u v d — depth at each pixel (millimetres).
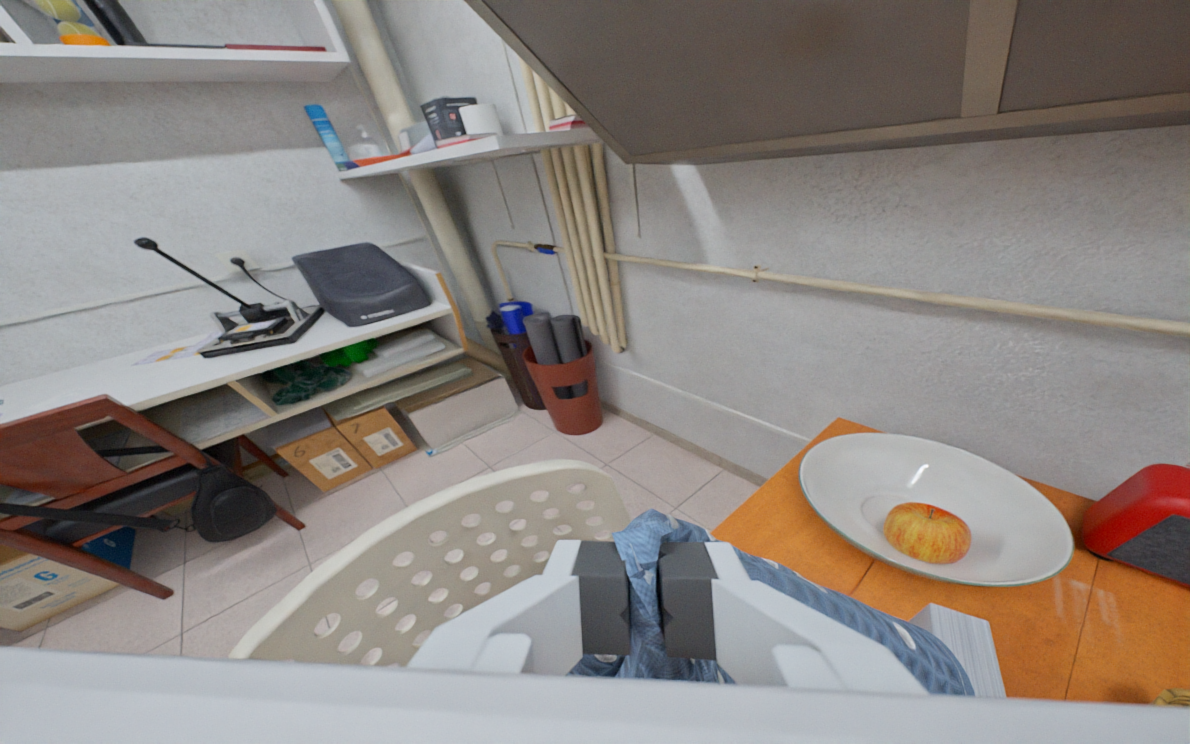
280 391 1325
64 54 868
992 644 303
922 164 602
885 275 724
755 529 534
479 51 1116
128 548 1422
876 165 641
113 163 1135
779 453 1209
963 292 658
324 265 1376
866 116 447
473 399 1762
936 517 451
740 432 1283
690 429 1480
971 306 617
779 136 530
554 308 1677
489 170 1423
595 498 589
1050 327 607
